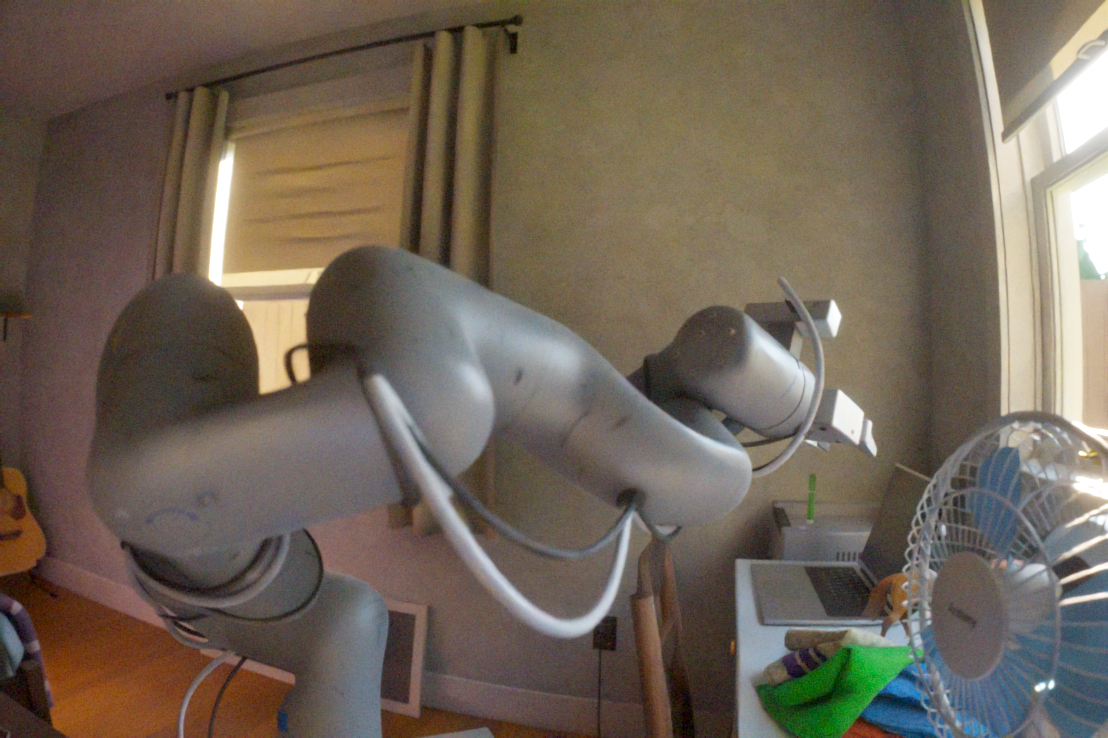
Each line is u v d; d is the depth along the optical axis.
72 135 2.646
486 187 1.905
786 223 1.705
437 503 0.242
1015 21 0.945
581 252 1.867
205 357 0.284
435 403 0.269
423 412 0.267
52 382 2.558
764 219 1.723
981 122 1.119
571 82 1.911
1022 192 1.076
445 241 1.910
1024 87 0.953
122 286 2.431
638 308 1.809
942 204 1.454
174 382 0.261
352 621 0.473
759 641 0.834
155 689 1.758
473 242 1.852
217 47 2.231
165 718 1.596
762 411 0.488
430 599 1.933
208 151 2.230
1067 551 0.322
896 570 0.929
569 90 1.911
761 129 1.738
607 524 1.793
